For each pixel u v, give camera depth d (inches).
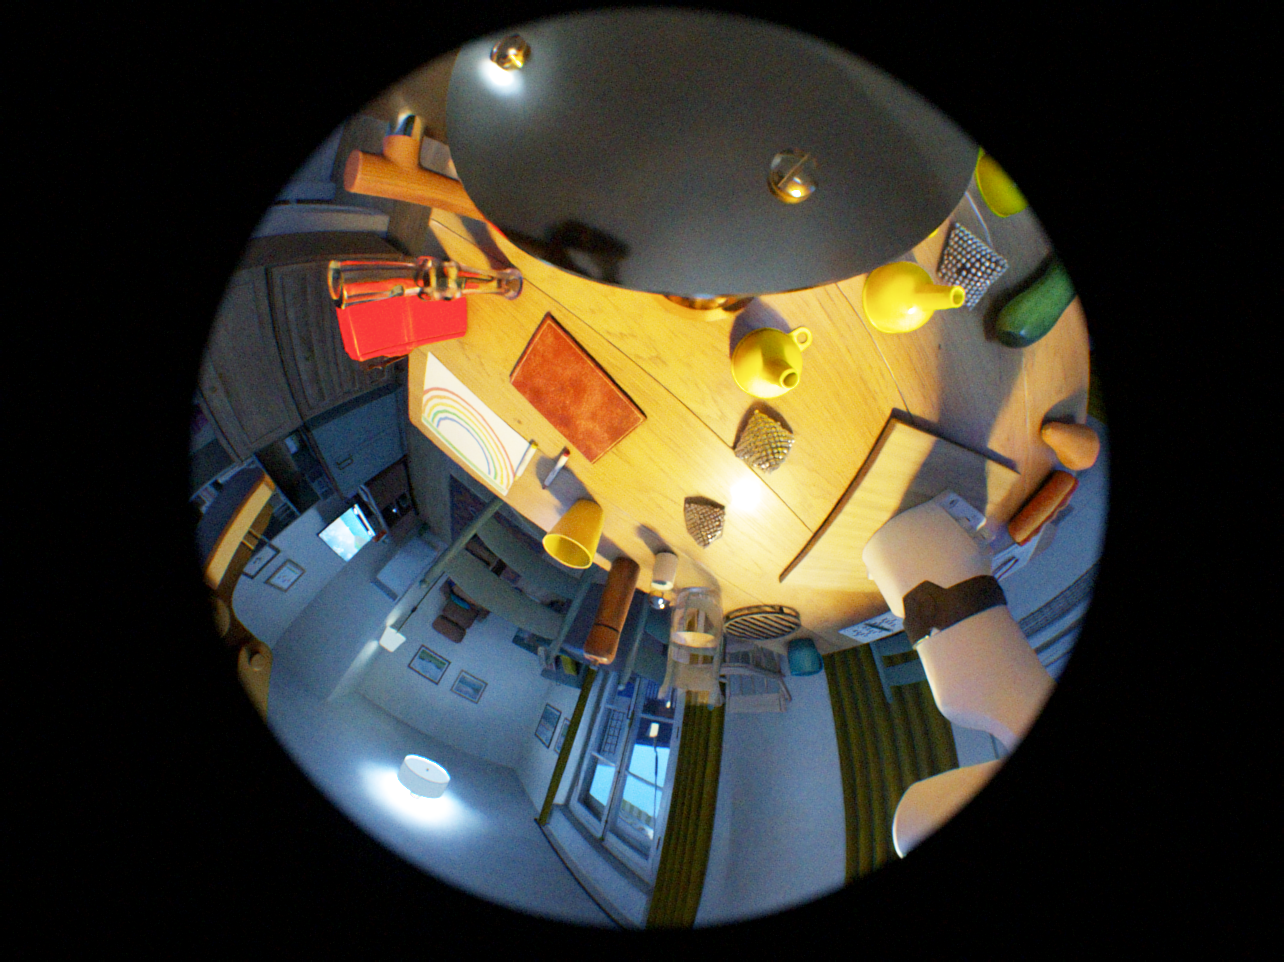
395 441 56.41
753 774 27.88
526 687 115.22
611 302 6.95
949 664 3.74
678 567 14.68
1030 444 4.44
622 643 45.17
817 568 11.56
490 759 73.00
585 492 12.38
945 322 4.31
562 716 88.90
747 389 6.95
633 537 13.74
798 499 9.82
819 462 8.58
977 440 5.74
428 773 29.54
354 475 44.86
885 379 6.13
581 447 10.38
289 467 28.74
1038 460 4.45
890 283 3.95
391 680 68.90
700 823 20.39
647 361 7.92
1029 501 5.43
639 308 6.93
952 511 7.05
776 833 15.15
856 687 24.61
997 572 8.51
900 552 7.70
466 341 8.60
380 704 56.94
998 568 8.52
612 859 20.58
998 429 5.06
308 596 43.74
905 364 5.61
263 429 14.55
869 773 13.59
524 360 8.46
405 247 26.91
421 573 90.98
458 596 105.52
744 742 35.08
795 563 11.99
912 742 12.78
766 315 6.23
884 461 7.28
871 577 10.70
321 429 28.91
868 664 25.96
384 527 70.07
